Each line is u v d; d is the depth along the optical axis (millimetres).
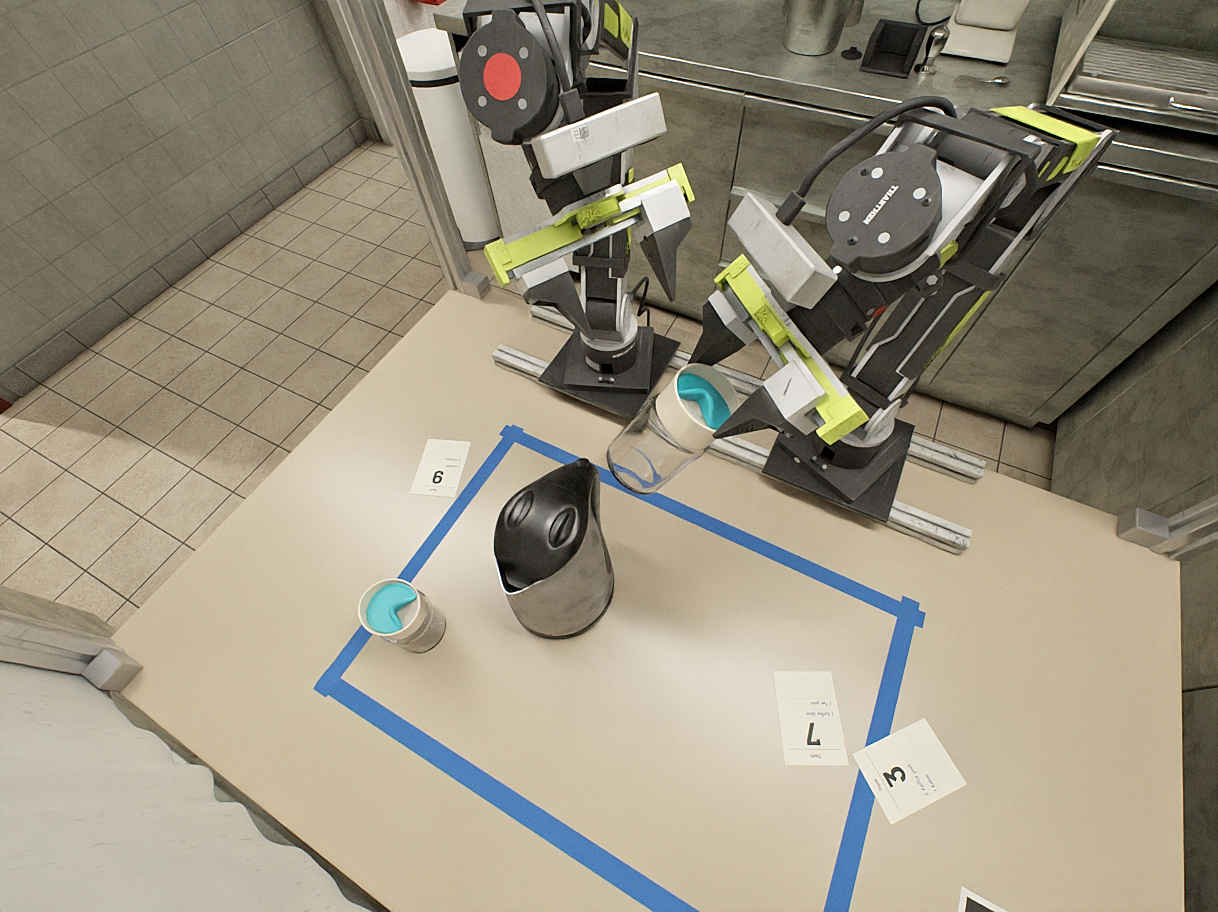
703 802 617
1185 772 823
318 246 2410
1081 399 1572
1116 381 1434
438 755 652
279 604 759
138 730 660
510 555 564
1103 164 1097
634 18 552
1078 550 758
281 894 508
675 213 453
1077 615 712
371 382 970
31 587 1600
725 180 1520
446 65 1797
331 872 767
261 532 819
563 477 606
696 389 442
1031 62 1241
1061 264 1290
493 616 739
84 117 1872
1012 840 589
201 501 1735
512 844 603
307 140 2601
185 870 455
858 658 693
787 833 599
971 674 678
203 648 730
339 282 2276
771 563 764
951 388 1715
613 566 771
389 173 2700
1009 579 740
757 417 404
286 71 2401
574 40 360
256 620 748
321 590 767
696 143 1475
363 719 676
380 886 587
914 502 807
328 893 567
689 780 629
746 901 570
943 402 1836
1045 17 1361
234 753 661
